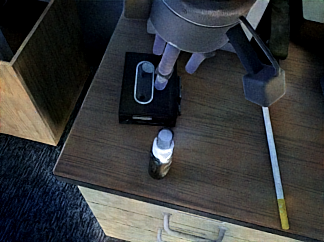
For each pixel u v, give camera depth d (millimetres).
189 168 387
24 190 1074
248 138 419
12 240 986
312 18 560
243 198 373
